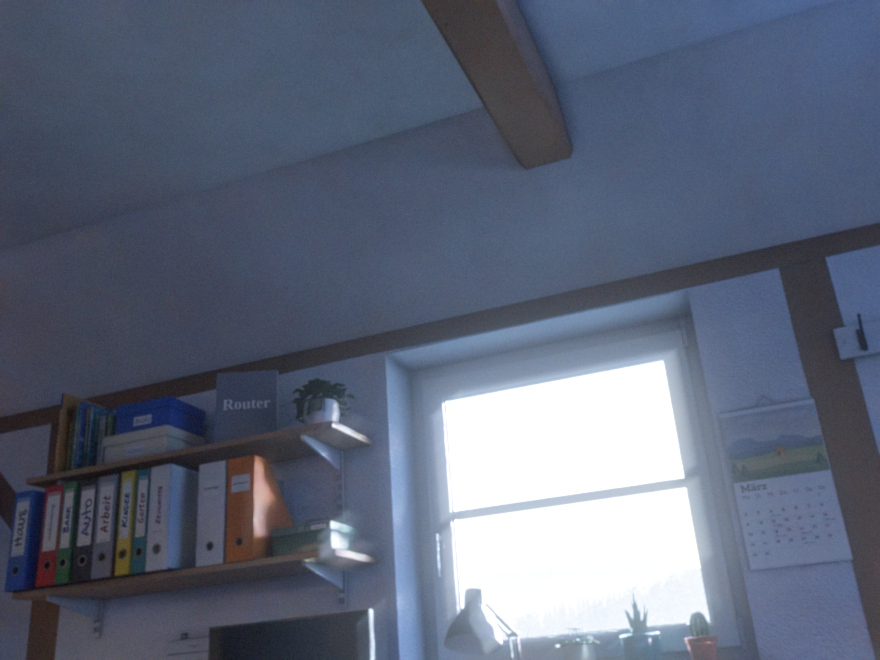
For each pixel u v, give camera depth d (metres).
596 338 2.868
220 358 3.123
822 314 2.430
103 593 2.839
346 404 2.830
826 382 2.366
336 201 2.719
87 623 2.990
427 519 2.874
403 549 2.727
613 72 2.372
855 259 2.449
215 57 2.215
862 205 2.441
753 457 2.365
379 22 2.142
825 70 2.276
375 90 2.382
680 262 2.624
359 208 2.718
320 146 2.605
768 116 2.361
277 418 2.851
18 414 3.441
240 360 3.112
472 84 2.185
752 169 2.442
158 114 2.410
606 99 2.412
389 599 2.619
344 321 2.947
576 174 2.539
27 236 2.966
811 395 2.369
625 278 2.683
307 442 2.655
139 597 2.948
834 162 2.393
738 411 2.420
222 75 2.280
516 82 2.178
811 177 2.425
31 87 2.271
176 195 2.796
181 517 2.690
